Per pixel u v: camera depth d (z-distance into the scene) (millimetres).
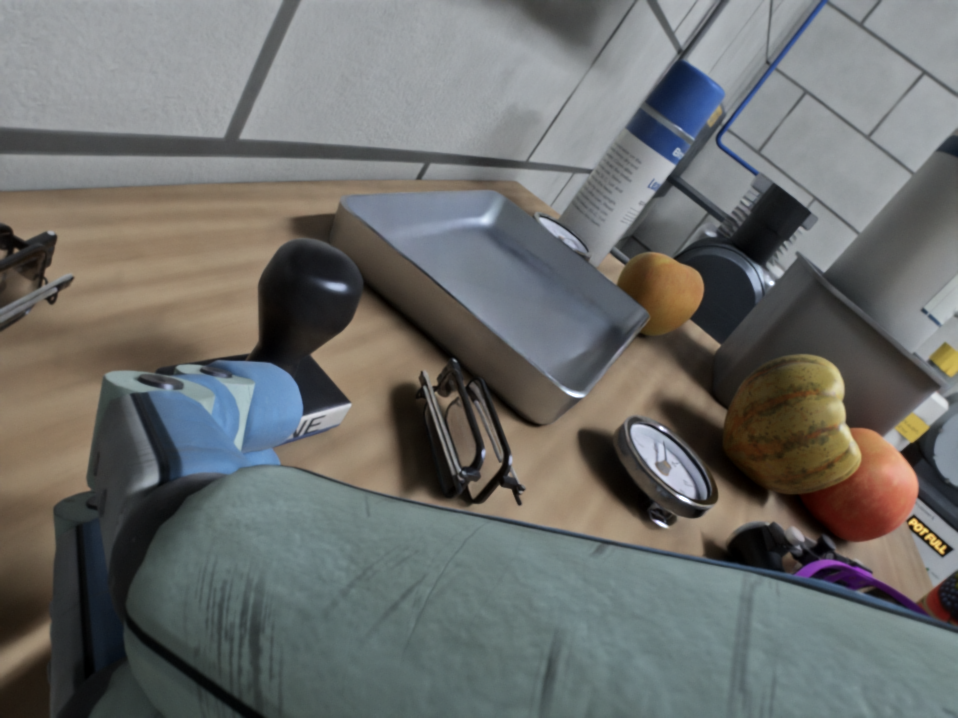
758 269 934
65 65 207
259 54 279
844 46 1655
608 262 661
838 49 1663
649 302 493
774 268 1284
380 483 221
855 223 1777
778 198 885
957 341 1748
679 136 525
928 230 433
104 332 197
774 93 1764
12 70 194
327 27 302
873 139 1694
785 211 883
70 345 185
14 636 120
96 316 200
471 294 383
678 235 1997
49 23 193
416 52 380
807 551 304
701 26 863
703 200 1587
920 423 1478
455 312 301
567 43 552
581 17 534
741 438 394
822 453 362
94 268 217
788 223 890
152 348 205
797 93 1739
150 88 244
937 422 1594
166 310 223
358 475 218
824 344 465
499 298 404
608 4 559
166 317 220
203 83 265
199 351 218
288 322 171
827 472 370
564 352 397
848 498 405
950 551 1531
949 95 1589
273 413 87
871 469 402
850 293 473
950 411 1571
